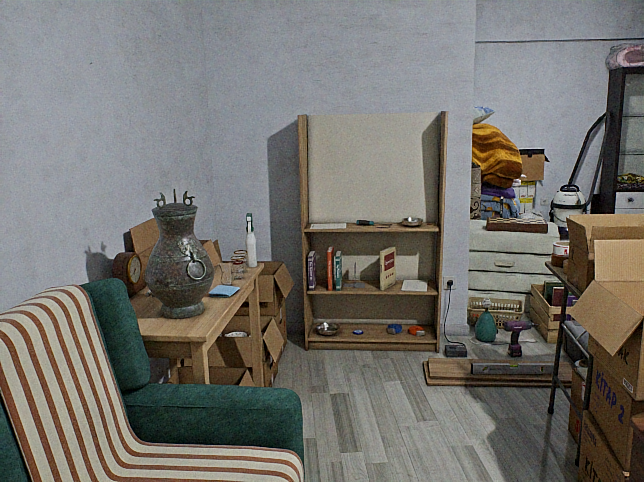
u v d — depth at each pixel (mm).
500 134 4993
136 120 2585
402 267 3676
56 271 1960
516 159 4942
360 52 3455
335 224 3521
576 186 6273
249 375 2758
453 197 3581
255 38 3501
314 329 3705
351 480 2330
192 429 1831
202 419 1822
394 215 3534
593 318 1958
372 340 3526
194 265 1995
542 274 4066
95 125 2223
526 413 2796
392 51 3434
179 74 3119
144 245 2533
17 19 1756
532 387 3049
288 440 1811
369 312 3764
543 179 6466
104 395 1679
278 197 3698
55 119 1956
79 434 1532
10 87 1723
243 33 3503
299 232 3734
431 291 3439
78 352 1601
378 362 3396
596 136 6666
